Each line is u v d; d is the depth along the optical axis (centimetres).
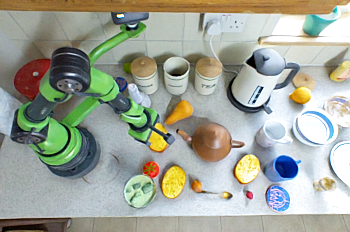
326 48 89.3
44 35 81.2
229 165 77.5
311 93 92.0
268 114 82.7
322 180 72.8
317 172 77.1
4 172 74.6
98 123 83.6
